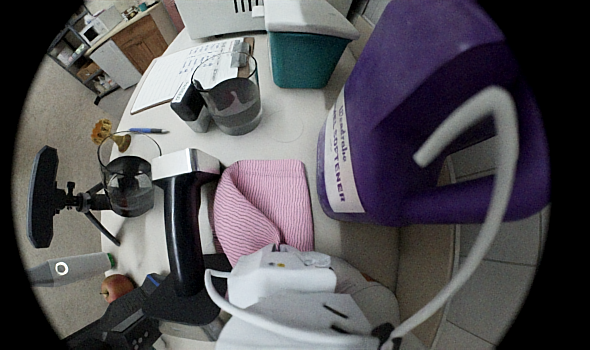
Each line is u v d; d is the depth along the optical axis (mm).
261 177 200
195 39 261
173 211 112
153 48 901
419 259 145
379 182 82
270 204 192
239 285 69
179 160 120
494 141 52
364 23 186
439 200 51
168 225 109
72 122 344
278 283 69
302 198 175
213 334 71
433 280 112
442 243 113
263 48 262
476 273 60
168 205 113
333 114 143
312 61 172
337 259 170
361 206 97
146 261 169
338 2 175
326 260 86
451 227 104
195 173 124
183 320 68
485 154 64
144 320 74
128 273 160
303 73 198
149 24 605
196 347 143
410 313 128
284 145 215
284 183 185
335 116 135
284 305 50
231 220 144
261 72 243
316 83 222
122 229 175
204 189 197
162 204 189
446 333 61
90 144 533
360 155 89
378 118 67
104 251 161
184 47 279
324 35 125
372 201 86
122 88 1307
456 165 105
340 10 197
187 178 125
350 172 104
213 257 165
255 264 80
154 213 186
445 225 113
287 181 183
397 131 67
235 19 226
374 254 190
